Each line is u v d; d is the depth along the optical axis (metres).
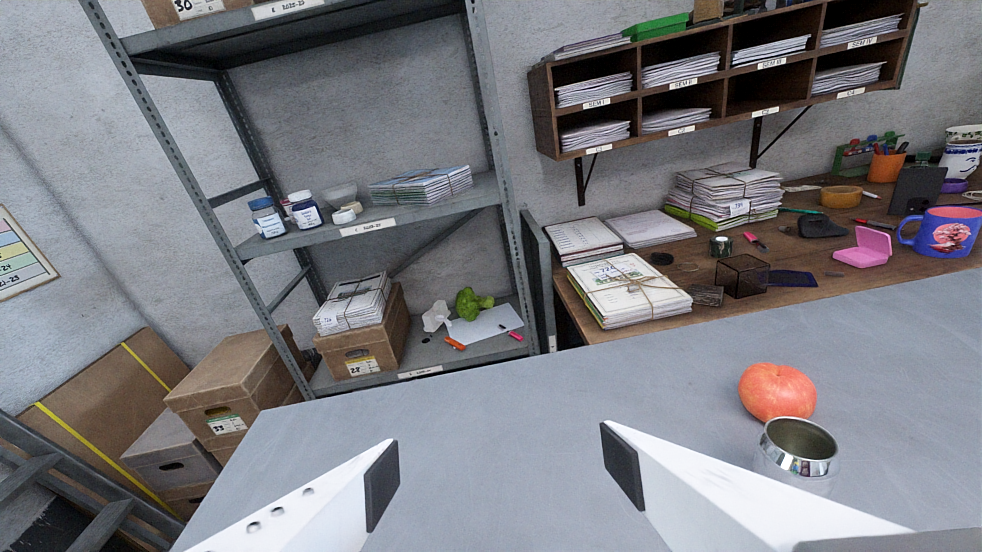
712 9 1.050
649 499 0.099
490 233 1.579
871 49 1.130
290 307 1.683
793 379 0.474
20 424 1.003
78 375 1.341
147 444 1.292
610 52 1.019
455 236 1.576
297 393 1.427
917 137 1.499
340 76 1.290
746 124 1.439
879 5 1.086
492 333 1.441
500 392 0.667
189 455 1.275
